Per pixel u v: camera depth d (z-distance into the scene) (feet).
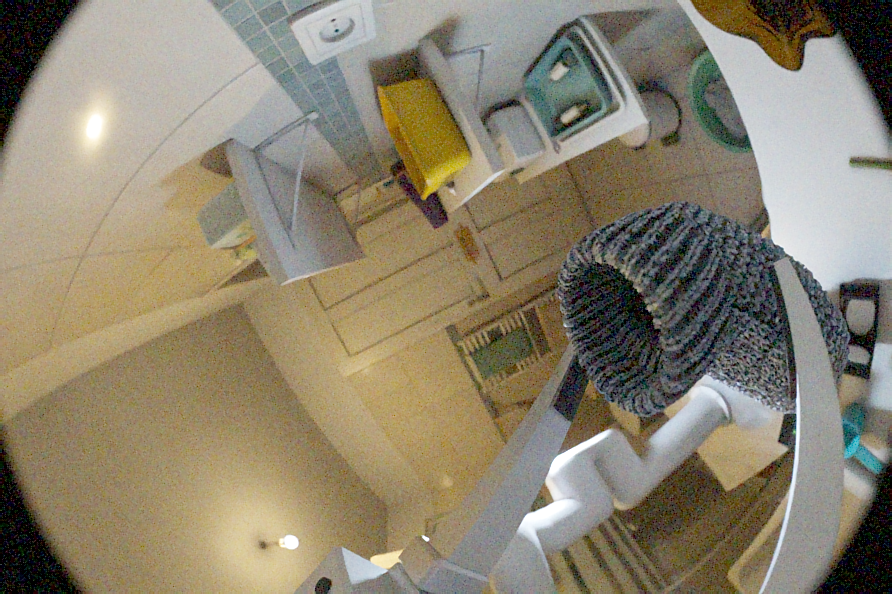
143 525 1.229
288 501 4.137
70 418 0.926
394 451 7.118
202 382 3.723
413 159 1.588
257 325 6.113
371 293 5.888
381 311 6.006
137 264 1.129
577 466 1.351
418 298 6.049
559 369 0.302
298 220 1.432
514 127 2.143
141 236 0.959
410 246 5.881
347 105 1.246
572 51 1.219
